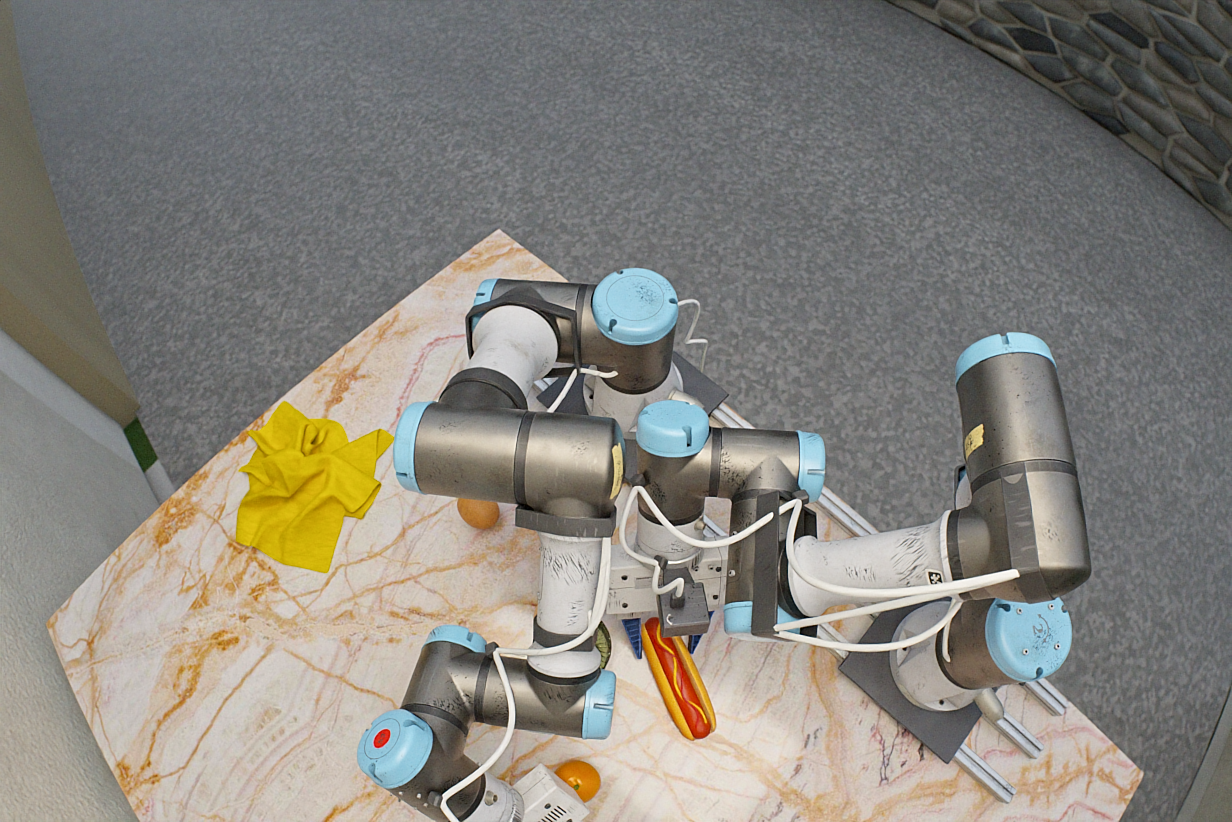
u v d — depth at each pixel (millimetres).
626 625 645
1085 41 2162
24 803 458
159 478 1726
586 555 474
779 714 655
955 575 351
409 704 476
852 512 738
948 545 357
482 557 754
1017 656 453
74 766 599
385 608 728
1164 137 2133
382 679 689
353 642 710
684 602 524
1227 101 1700
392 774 411
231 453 832
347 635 714
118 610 727
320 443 811
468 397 490
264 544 762
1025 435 337
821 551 438
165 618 723
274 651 705
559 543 467
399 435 462
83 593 738
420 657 523
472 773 464
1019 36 2437
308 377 884
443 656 512
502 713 489
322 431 821
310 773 637
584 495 454
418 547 762
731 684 674
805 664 679
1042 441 331
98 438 1542
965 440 386
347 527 777
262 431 839
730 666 683
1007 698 637
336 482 775
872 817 592
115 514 1327
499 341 580
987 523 342
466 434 459
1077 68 2287
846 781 614
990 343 376
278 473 776
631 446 784
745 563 474
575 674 480
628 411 745
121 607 729
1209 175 2027
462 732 474
